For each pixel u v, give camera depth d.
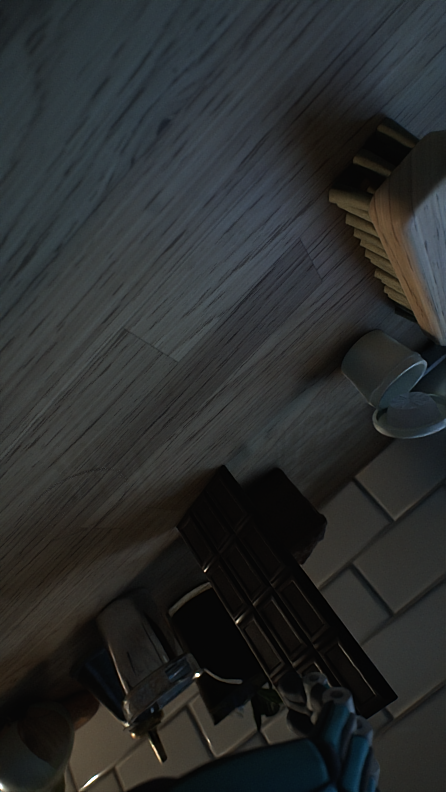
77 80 0.112
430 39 0.167
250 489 0.398
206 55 0.126
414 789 0.474
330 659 0.261
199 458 0.297
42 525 0.244
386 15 0.150
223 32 0.124
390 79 0.170
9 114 0.109
